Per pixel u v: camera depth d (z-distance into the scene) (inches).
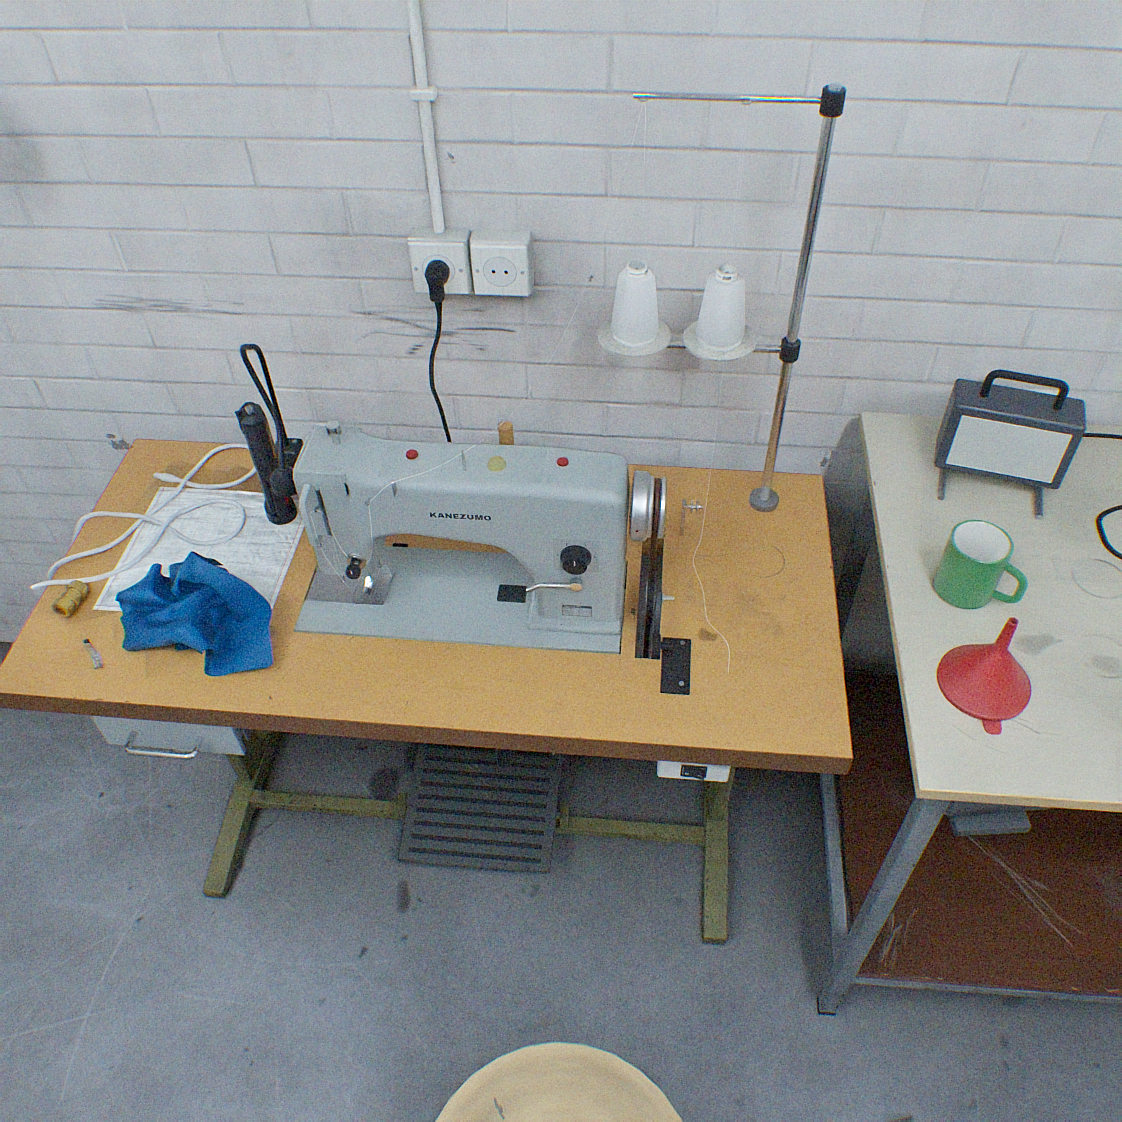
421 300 62.71
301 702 54.19
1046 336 60.11
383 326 64.44
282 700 54.30
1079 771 46.04
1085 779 45.75
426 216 58.40
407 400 68.78
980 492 58.89
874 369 63.15
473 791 79.27
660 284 60.22
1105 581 53.98
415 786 79.65
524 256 57.74
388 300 62.94
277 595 59.48
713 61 50.41
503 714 53.47
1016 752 46.81
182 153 56.87
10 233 61.86
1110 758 46.47
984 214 54.88
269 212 59.16
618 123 53.25
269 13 50.71
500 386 67.11
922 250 56.86
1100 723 47.80
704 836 78.25
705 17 48.90
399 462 51.69
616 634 56.64
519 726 52.94
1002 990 65.28
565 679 54.97
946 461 58.05
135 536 62.97
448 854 76.39
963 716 48.23
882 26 48.35
